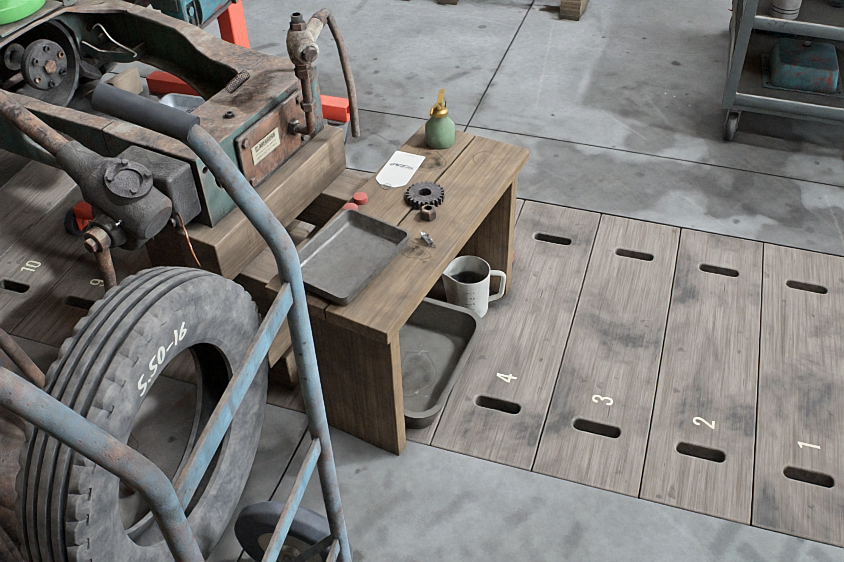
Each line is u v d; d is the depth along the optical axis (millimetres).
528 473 1917
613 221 2596
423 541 1795
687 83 3218
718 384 2098
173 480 1766
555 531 1804
